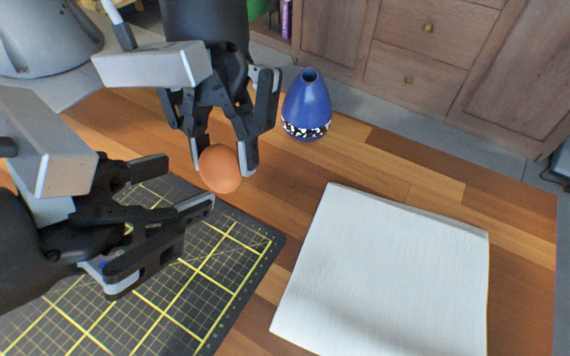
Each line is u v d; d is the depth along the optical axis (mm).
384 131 489
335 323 300
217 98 294
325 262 346
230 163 305
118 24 219
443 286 333
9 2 588
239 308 317
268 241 364
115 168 265
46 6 627
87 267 198
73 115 495
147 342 296
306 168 438
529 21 1133
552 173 1389
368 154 458
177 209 245
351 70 1688
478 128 1491
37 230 197
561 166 1369
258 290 331
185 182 414
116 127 480
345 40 1603
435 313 316
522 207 405
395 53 1488
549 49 1152
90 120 489
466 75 1368
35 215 188
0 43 625
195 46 211
